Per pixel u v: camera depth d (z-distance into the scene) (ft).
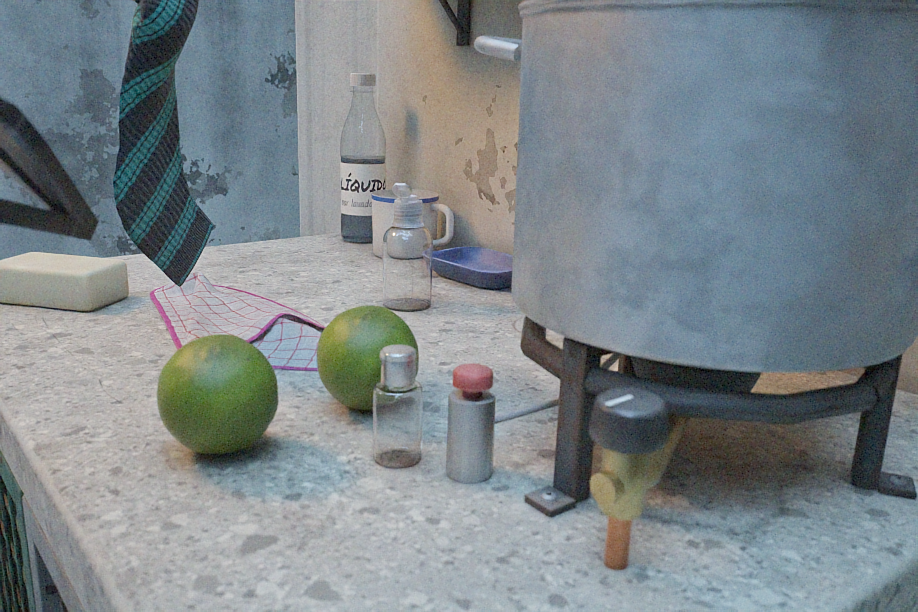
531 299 1.498
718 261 1.241
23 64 6.565
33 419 1.780
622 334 1.334
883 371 1.468
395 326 1.790
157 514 1.419
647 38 1.208
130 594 1.205
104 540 1.337
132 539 1.342
